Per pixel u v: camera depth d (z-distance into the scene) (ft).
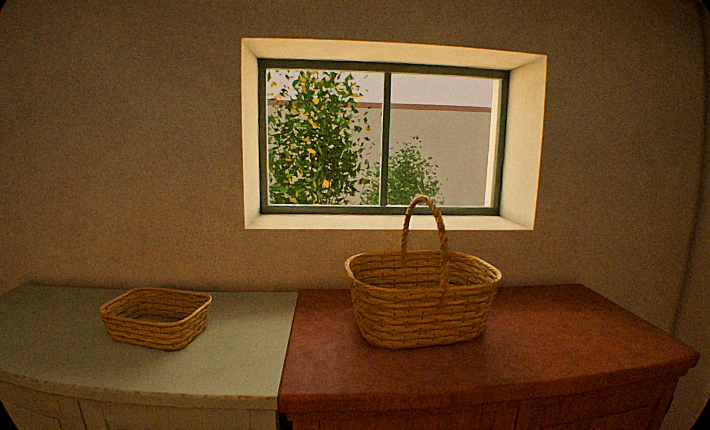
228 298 3.580
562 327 2.989
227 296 3.627
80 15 3.194
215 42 3.363
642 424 2.553
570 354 2.557
